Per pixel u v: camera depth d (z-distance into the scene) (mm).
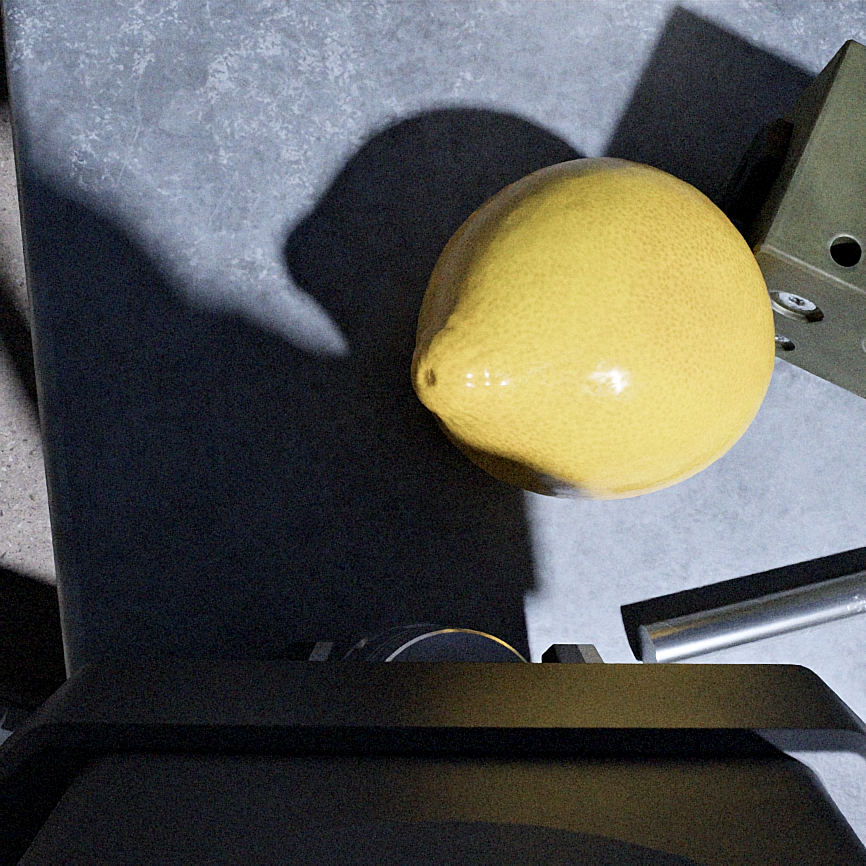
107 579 232
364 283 248
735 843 120
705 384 201
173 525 235
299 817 125
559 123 260
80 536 232
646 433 200
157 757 139
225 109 246
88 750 140
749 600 250
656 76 266
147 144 243
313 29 252
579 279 195
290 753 140
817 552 261
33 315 236
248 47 249
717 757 140
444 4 258
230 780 134
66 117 240
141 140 242
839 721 144
